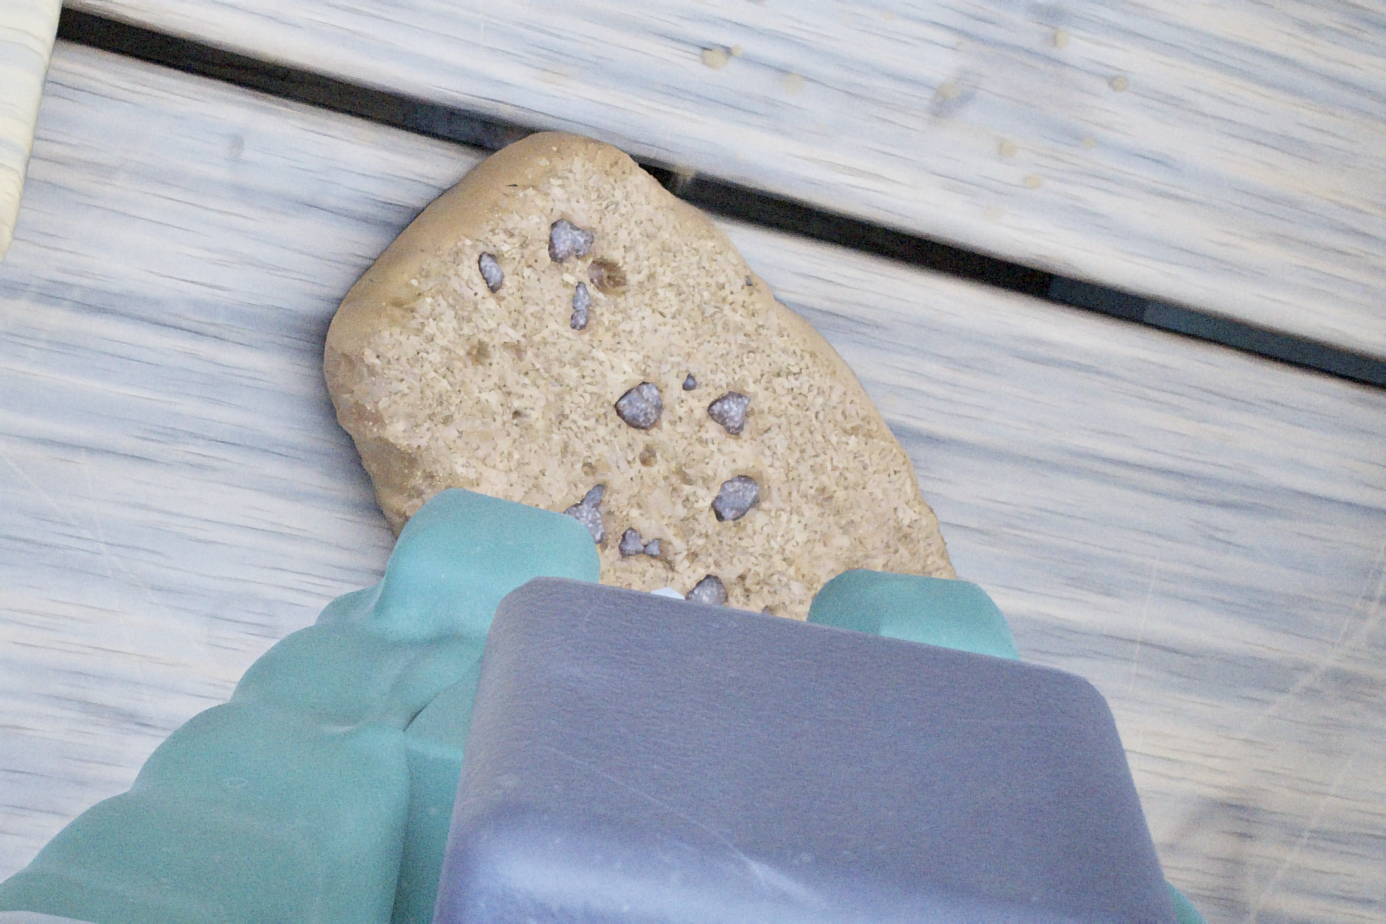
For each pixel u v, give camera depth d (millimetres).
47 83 320
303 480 341
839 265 365
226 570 339
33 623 331
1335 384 400
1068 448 383
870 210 366
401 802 241
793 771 152
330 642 261
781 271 361
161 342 331
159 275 329
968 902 142
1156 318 968
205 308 332
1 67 301
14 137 303
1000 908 142
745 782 150
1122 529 389
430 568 265
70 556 331
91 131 323
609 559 342
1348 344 400
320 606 345
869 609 266
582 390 337
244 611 341
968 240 372
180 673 339
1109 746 163
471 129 1319
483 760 150
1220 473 393
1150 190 381
